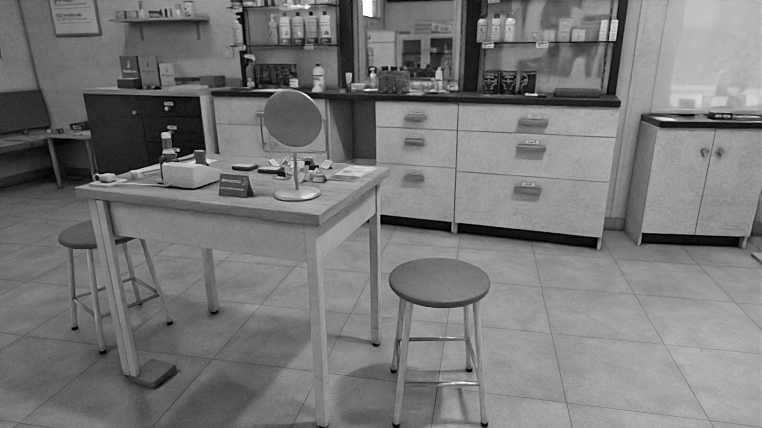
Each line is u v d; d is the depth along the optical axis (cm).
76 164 485.4
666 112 300.4
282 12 364.4
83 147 475.4
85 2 422.7
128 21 394.9
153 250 305.9
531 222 307.1
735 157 282.6
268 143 353.9
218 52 395.0
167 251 304.2
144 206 158.3
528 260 287.2
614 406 169.9
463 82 335.7
